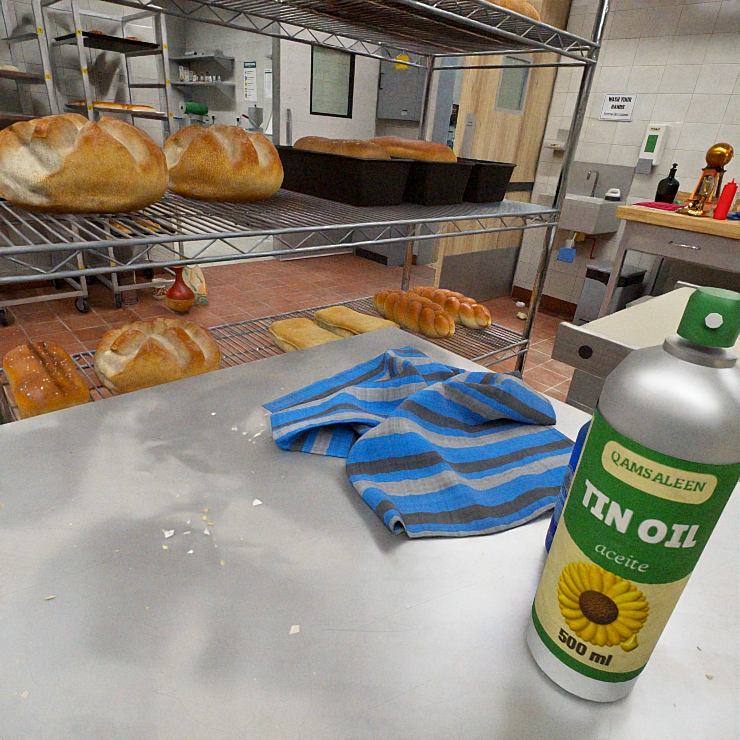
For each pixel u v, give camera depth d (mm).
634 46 3099
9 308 3049
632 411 215
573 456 336
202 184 866
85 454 439
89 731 245
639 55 3090
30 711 251
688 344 218
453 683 282
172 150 877
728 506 446
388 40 1226
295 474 438
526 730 262
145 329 921
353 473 428
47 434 461
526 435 524
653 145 3066
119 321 3004
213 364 945
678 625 329
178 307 3111
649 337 781
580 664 267
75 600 310
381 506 387
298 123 4192
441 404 495
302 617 312
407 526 387
